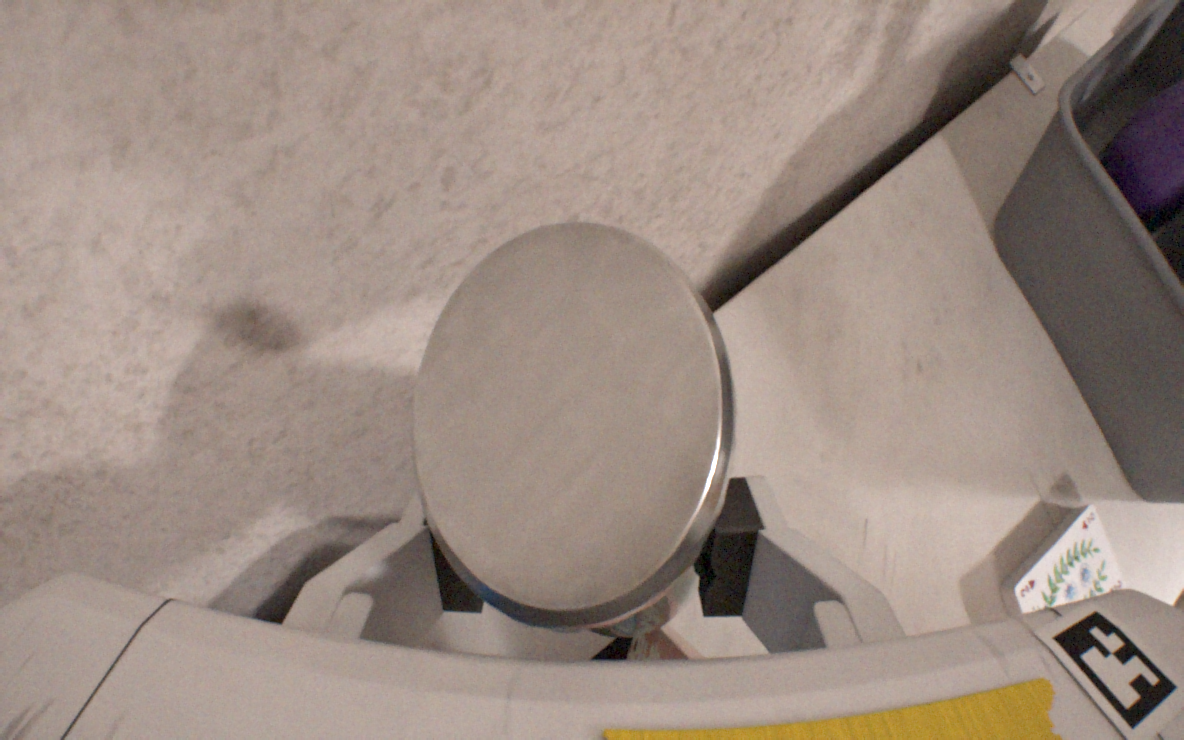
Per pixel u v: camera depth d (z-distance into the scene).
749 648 0.279
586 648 0.298
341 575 0.073
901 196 0.328
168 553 0.203
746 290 0.334
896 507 0.280
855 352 0.309
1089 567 0.224
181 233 0.109
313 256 0.144
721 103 0.203
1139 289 0.189
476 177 0.162
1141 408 0.212
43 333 0.096
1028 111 0.322
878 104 0.288
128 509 0.164
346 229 0.145
